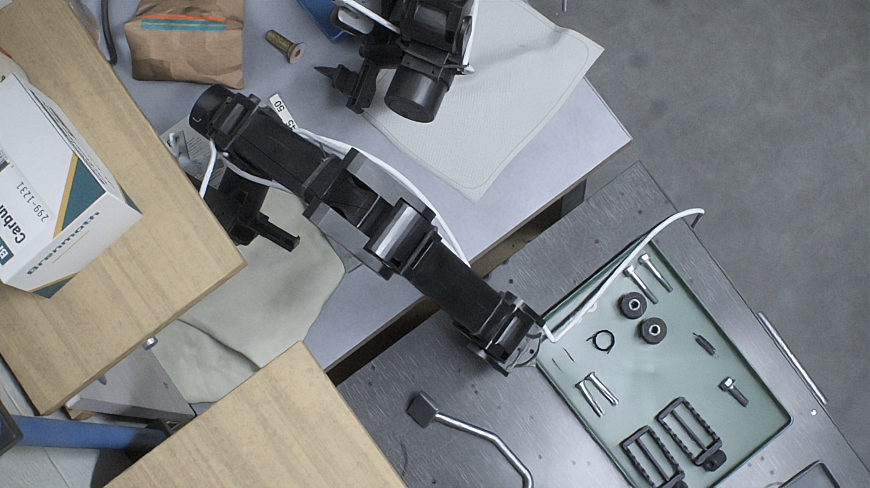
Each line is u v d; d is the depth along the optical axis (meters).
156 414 1.677
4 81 1.240
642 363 1.988
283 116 1.998
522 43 1.999
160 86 2.029
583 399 1.987
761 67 2.892
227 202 1.827
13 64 1.324
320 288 1.953
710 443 1.969
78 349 1.329
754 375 1.975
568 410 1.990
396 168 1.994
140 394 1.628
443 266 1.692
